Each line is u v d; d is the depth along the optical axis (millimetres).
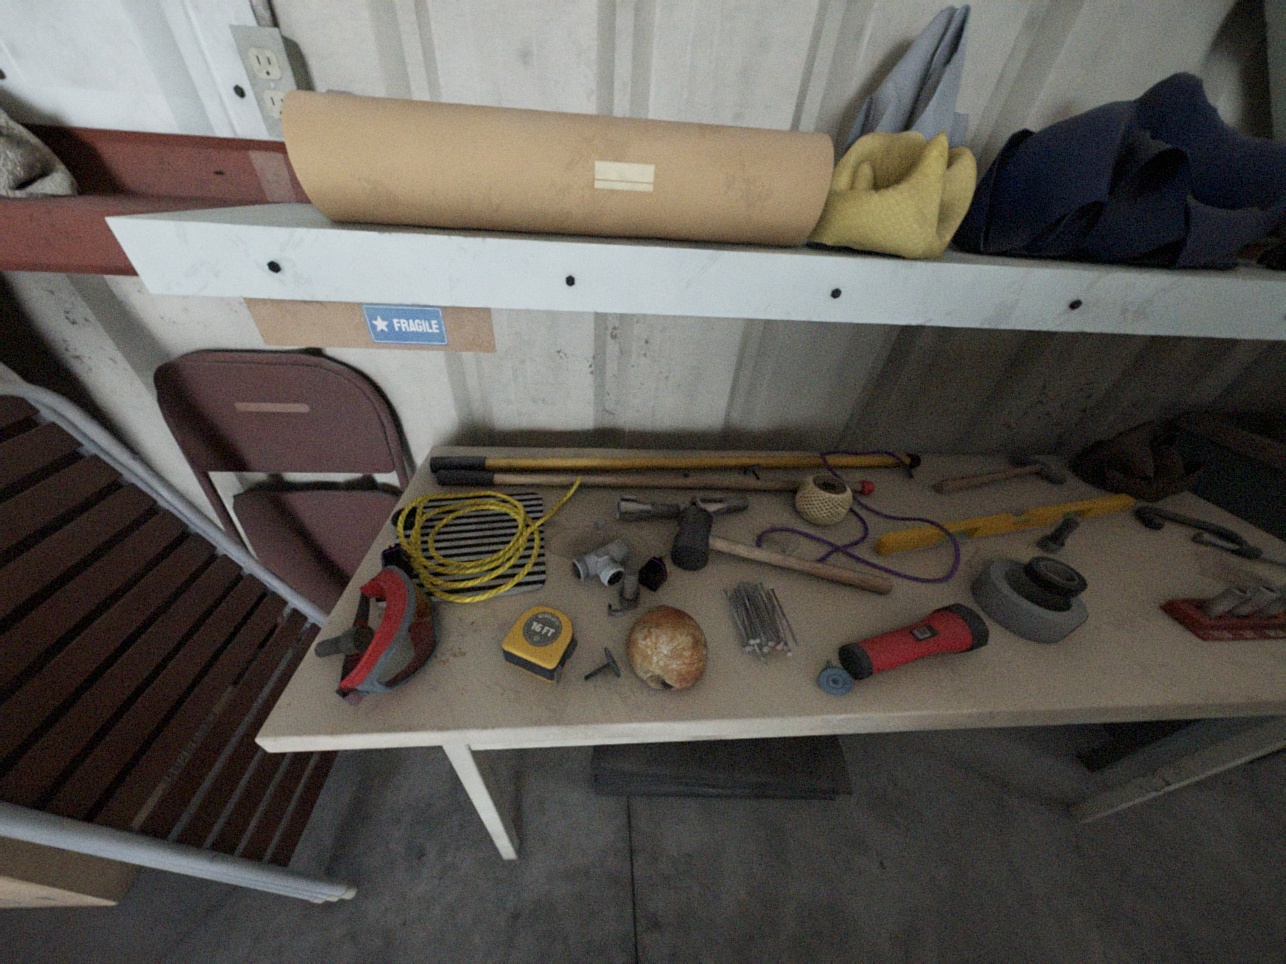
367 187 400
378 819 965
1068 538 741
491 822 745
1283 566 712
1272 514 830
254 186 631
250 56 517
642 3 554
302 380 793
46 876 721
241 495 925
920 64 511
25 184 540
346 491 947
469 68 569
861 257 451
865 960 828
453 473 752
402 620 454
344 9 530
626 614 560
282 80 533
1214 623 576
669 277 445
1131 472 840
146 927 812
